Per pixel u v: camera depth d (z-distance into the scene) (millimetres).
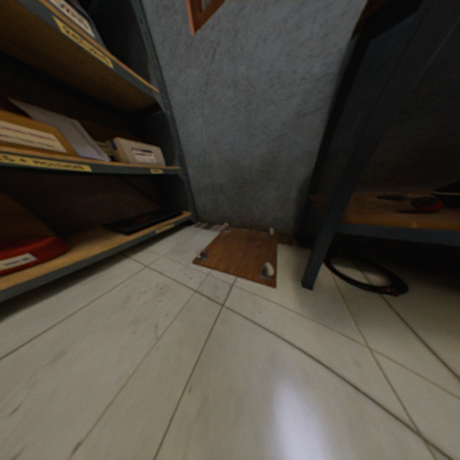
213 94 643
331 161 544
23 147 441
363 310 368
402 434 230
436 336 331
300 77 492
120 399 262
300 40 467
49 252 507
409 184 491
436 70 405
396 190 508
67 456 236
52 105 700
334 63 453
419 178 479
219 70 595
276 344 301
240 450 213
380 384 262
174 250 715
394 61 204
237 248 661
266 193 734
